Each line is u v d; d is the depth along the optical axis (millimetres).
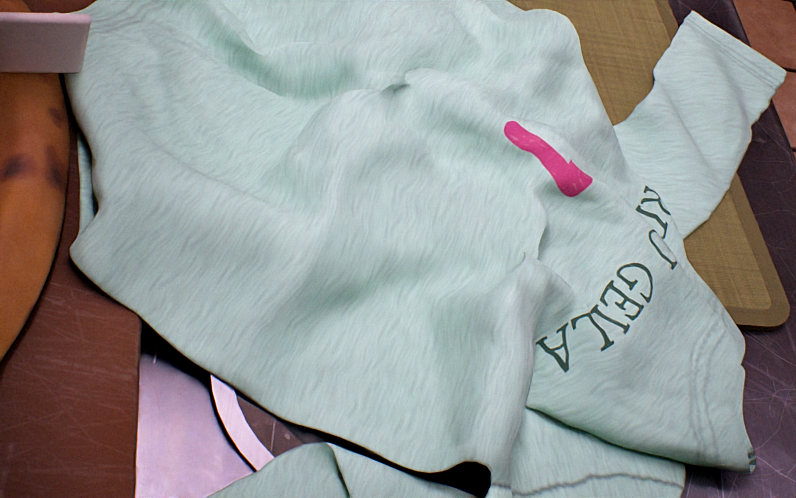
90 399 402
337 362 441
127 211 430
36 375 402
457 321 451
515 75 529
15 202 420
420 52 523
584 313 468
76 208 451
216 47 534
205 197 442
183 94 498
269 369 432
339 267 447
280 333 437
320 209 452
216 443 420
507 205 493
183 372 434
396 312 462
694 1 689
